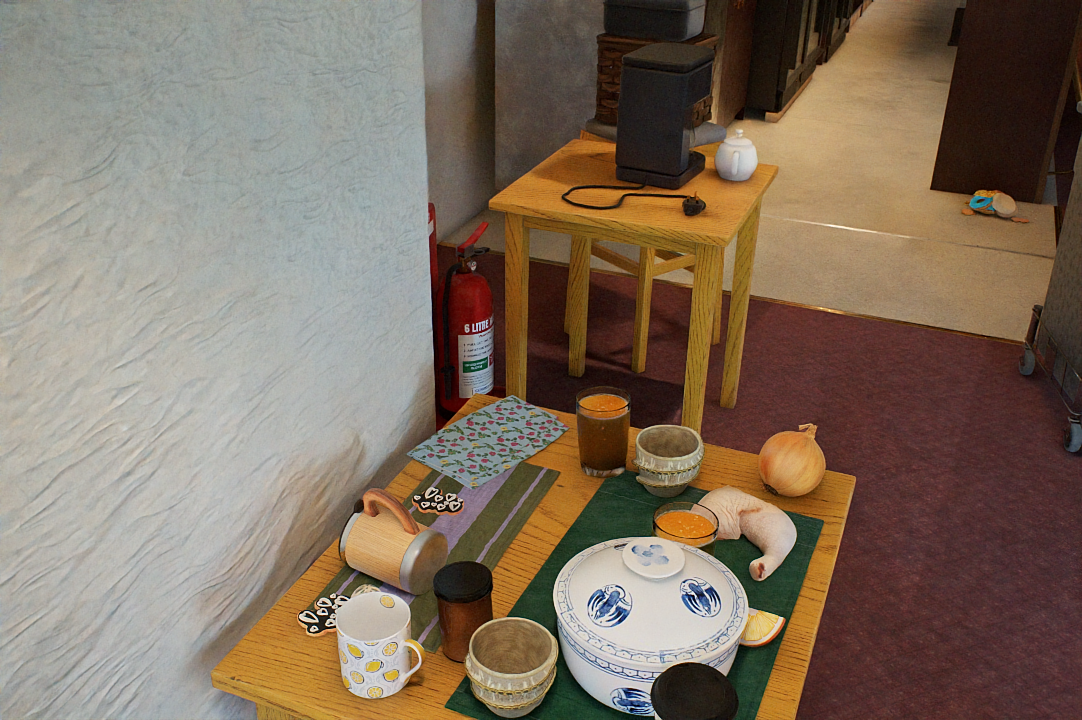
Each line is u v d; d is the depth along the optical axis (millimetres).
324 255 1321
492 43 4493
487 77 4506
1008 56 4741
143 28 965
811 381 3384
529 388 3308
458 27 4174
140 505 1085
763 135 5893
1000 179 4972
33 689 993
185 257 1080
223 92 1086
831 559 1398
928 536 2675
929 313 3857
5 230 867
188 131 1048
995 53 4755
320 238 1305
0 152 847
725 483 1550
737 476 1566
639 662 1065
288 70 1184
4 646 949
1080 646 2334
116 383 1022
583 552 1218
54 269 923
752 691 1184
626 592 1111
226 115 1098
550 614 1289
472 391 3031
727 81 5577
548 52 4217
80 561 1020
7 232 869
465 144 4436
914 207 4880
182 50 1017
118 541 1065
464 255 2912
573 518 1466
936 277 4155
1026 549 2635
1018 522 2735
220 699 1291
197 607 1210
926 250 4407
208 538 1204
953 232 4602
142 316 1039
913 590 2489
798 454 1473
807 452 1476
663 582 1118
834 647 2315
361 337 1448
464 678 1192
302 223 1263
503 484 1532
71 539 1002
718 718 997
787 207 4844
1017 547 2642
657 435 1539
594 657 1091
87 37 906
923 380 3406
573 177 2795
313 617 1270
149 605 1129
